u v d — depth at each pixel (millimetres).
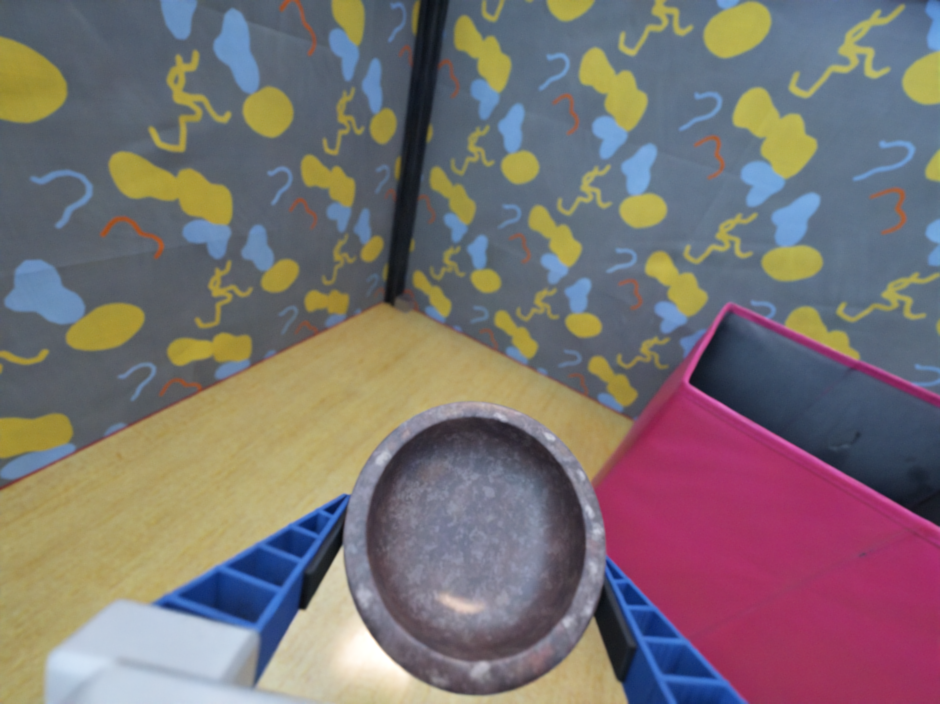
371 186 580
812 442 422
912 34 345
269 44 359
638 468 291
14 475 337
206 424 440
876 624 221
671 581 305
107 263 325
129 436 404
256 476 404
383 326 704
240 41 337
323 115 447
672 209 492
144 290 362
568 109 496
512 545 117
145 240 343
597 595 96
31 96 247
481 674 84
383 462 109
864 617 224
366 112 503
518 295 654
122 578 305
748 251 474
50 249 289
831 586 230
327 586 337
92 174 290
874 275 430
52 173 271
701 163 457
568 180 535
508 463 129
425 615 100
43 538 313
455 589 108
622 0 425
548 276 613
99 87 272
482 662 86
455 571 111
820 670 252
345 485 421
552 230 577
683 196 480
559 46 470
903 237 406
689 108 439
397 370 609
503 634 98
